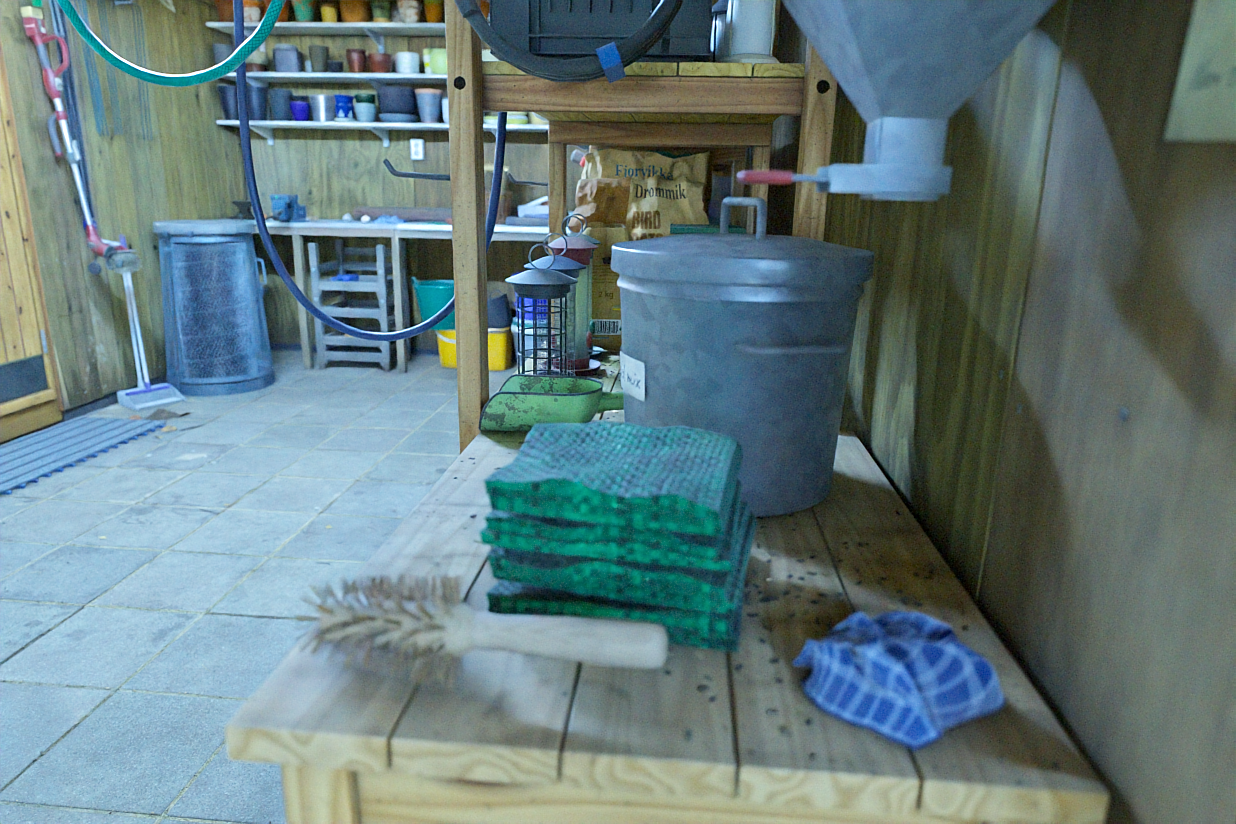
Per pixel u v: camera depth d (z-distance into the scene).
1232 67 0.366
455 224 1.068
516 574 0.562
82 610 2.206
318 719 0.465
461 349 1.112
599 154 2.030
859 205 1.147
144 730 1.728
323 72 4.935
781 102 1.041
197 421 3.980
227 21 4.895
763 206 0.749
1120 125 0.463
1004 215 0.624
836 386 0.770
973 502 0.664
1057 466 0.522
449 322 5.155
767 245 0.727
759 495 0.761
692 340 0.726
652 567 0.543
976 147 0.691
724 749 0.447
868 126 0.539
